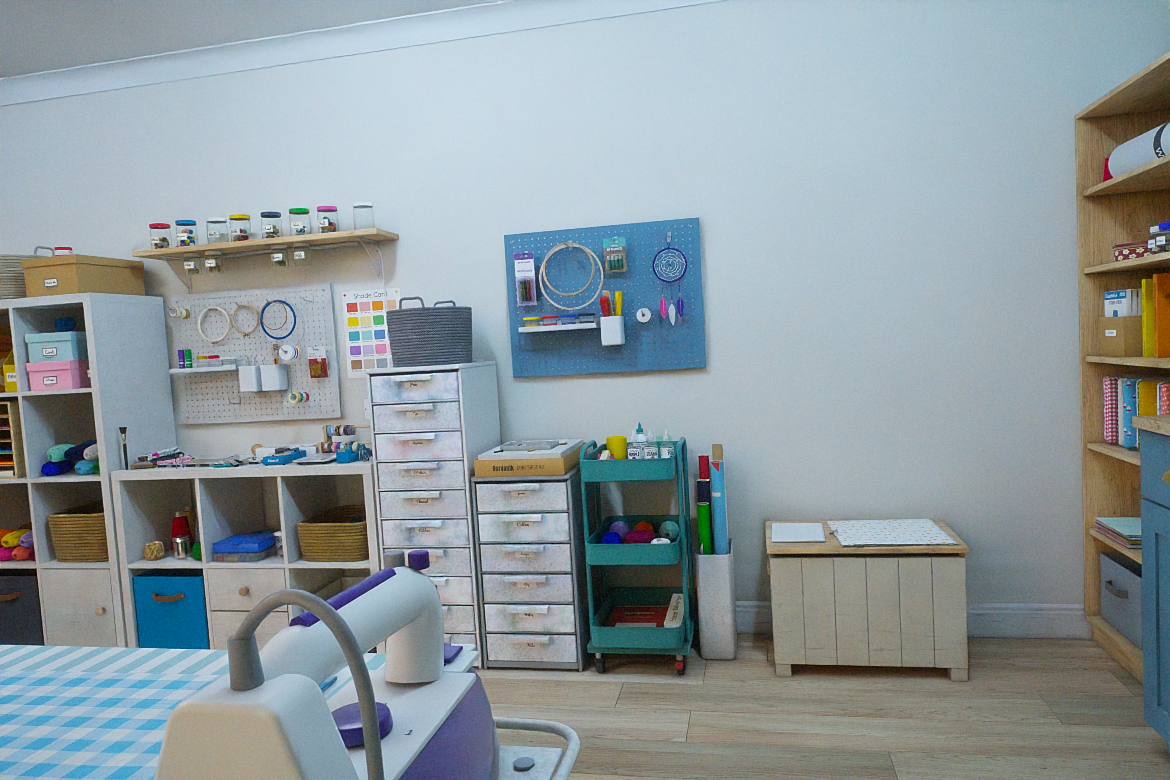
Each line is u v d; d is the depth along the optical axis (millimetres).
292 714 298
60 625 3217
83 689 611
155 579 3117
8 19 2896
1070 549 2811
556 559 2765
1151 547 1980
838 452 2946
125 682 619
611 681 2691
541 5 3004
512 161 3112
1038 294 2770
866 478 2933
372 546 2908
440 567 2855
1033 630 2842
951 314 2832
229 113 3341
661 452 2873
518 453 2786
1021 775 1994
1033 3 2705
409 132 3188
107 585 3156
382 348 3279
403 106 3185
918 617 2541
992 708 2345
